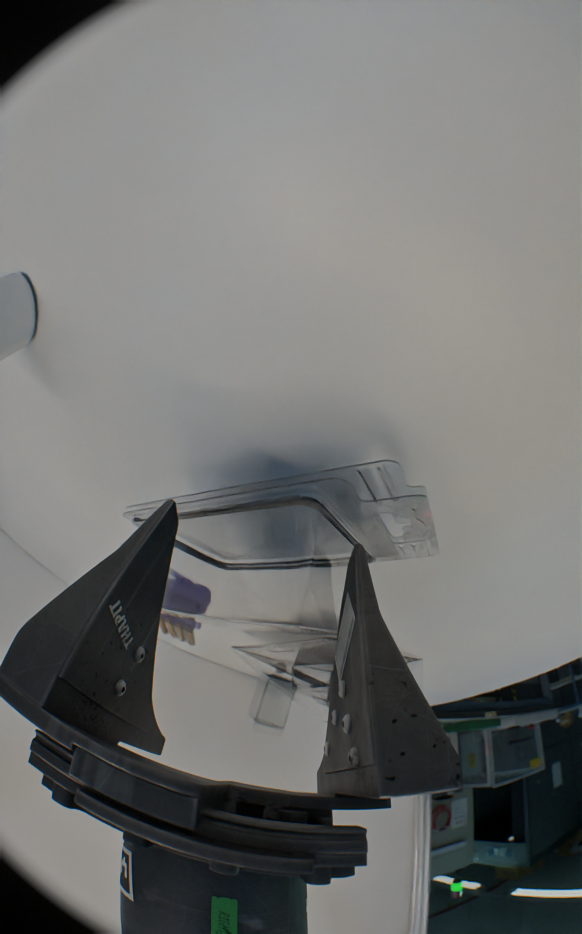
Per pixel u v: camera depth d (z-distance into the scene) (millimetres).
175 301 96
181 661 418
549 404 120
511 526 171
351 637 81
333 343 110
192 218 75
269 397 125
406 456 142
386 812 378
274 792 58
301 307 101
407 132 58
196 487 161
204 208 73
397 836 335
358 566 94
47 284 76
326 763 79
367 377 118
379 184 72
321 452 143
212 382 120
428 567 199
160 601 86
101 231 69
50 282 76
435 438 135
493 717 922
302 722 467
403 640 289
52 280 76
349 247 87
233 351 112
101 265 79
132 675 64
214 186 68
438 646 302
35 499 192
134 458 149
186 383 120
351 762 52
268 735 412
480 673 396
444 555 190
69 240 66
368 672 64
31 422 131
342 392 123
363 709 57
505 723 989
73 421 132
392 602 232
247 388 122
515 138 54
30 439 141
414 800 422
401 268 91
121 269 83
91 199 56
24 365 102
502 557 191
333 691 90
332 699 89
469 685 455
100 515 190
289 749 411
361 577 90
